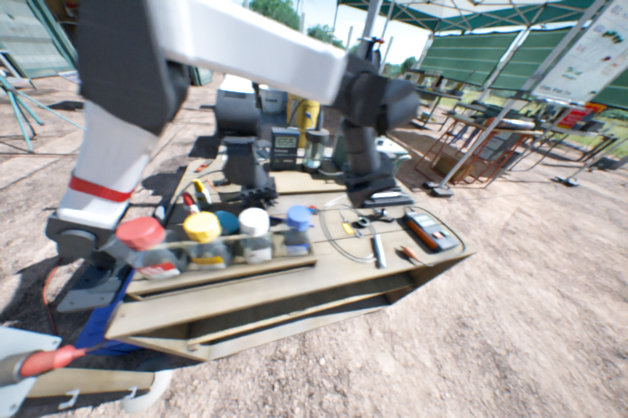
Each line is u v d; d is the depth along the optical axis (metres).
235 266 0.322
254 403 0.602
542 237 1.586
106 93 0.148
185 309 0.297
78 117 2.097
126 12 0.123
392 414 0.629
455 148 3.442
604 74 1.333
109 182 0.219
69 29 3.481
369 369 0.714
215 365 0.659
